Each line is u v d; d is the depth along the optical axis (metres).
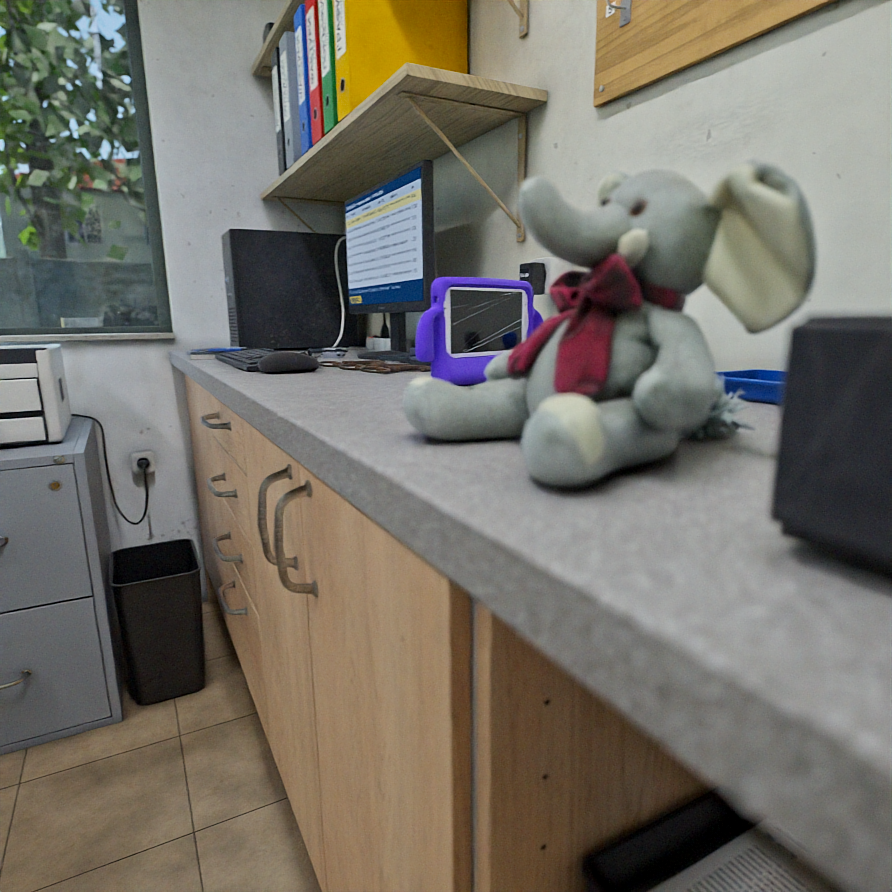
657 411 0.340
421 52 1.294
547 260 1.118
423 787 0.495
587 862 0.490
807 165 0.738
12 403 1.437
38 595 1.419
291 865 1.144
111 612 1.653
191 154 1.939
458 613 0.419
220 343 2.084
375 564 0.539
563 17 1.082
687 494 0.329
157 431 2.043
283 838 1.204
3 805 1.294
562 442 0.317
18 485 1.360
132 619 1.553
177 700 1.646
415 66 1.011
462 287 0.847
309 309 1.924
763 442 0.462
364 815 0.664
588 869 0.484
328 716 0.761
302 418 0.598
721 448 0.442
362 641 0.599
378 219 1.454
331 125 1.346
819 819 0.148
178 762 1.414
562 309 0.463
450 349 0.848
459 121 1.247
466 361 0.856
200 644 1.660
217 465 1.506
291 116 1.617
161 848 1.184
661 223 0.391
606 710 0.480
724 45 0.801
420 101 1.130
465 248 1.468
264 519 0.789
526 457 0.345
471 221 1.430
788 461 0.232
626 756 0.502
